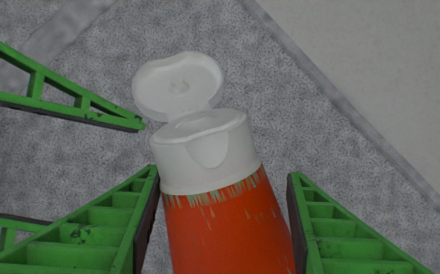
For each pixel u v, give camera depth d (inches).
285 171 22.59
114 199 9.84
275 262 10.80
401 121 22.80
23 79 23.09
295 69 22.89
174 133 10.38
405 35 23.06
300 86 22.83
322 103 22.76
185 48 23.05
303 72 22.87
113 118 10.32
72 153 22.82
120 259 7.74
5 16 23.31
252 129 22.74
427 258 22.21
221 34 23.06
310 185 10.59
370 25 23.12
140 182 10.44
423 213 22.35
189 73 11.87
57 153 22.83
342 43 23.09
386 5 23.17
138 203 9.49
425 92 22.87
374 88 22.93
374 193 22.45
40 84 9.92
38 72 9.91
